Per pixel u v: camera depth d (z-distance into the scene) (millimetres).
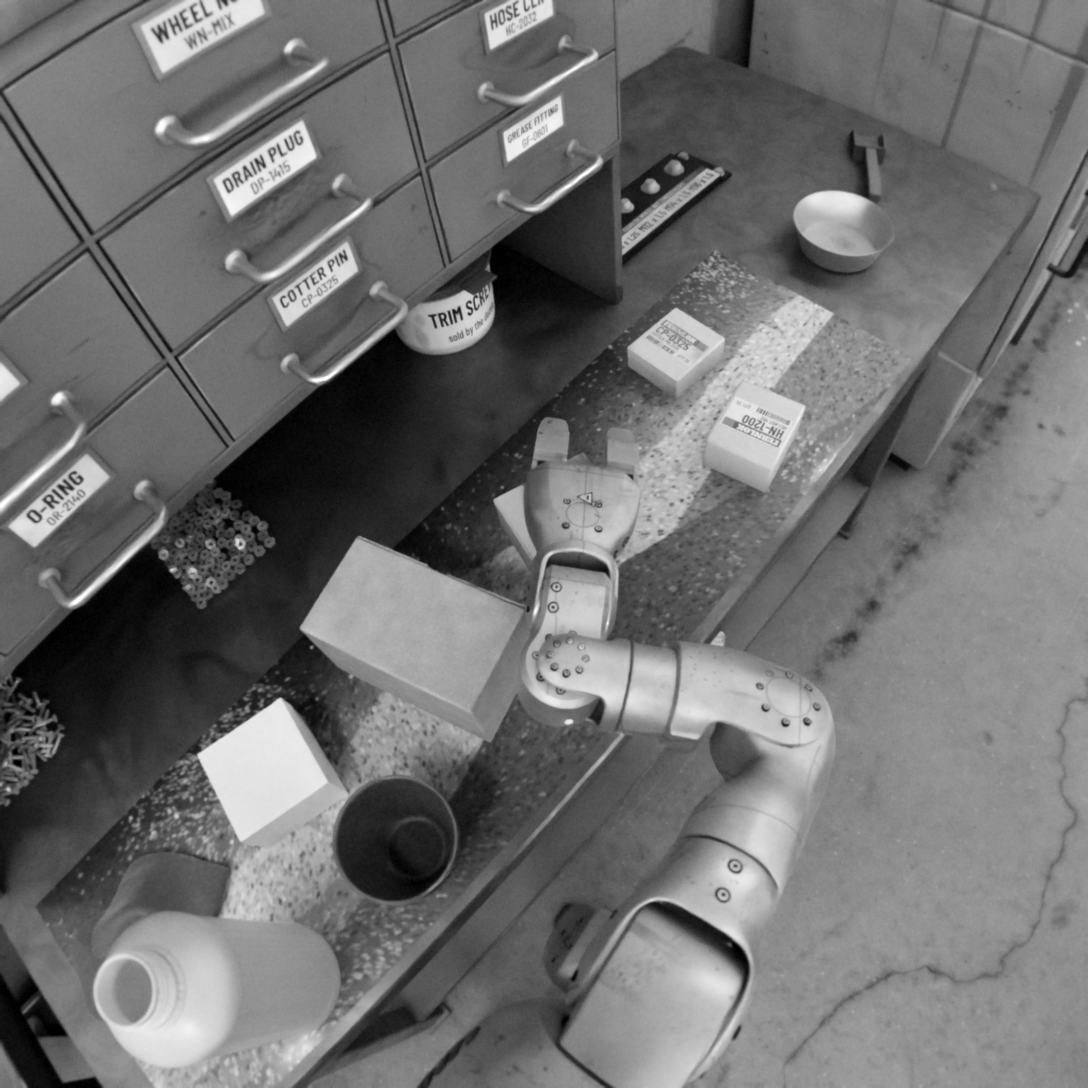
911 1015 1173
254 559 696
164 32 307
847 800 1374
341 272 491
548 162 582
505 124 521
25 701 644
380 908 542
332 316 511
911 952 1226
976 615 1519
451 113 478
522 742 595
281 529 715
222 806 589
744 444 660
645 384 753
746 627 1356
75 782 610
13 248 316
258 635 663
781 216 862
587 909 750
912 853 1311
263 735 564
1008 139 973
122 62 303
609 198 689
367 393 785
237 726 622
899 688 1466
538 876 1186
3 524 394
